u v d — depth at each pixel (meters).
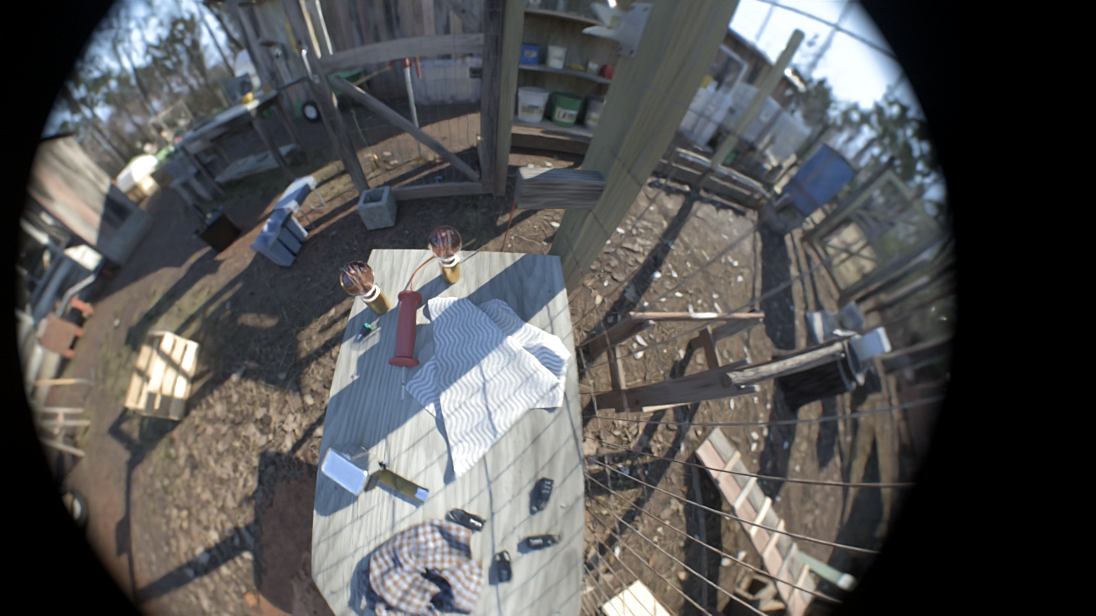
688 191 1.879
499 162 1.290
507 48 0.721
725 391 0.310
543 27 1.038
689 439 0.755
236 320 0.972
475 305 0.431
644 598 0.362
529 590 0.186
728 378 0.275
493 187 1.404
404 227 1.355
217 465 0.557
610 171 0.298
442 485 0.274
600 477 0.710
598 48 1.107
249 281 1.116
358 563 0.193
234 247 1.273
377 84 2.818
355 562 0.193
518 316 0.423
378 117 2.515
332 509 0.233
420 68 2.251
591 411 0.854
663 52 0.141
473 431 0.314
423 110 2.593
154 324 0.860
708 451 0.673
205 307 0.991
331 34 1.946
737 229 1.642
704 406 0.829
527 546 0.221
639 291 1.167
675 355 0.969
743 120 1.182
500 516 0.252
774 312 1.130
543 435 0.317
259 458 0.639
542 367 0.354
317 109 2.498
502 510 0.257
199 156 1.338
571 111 1.386
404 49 0.651
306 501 0.587
